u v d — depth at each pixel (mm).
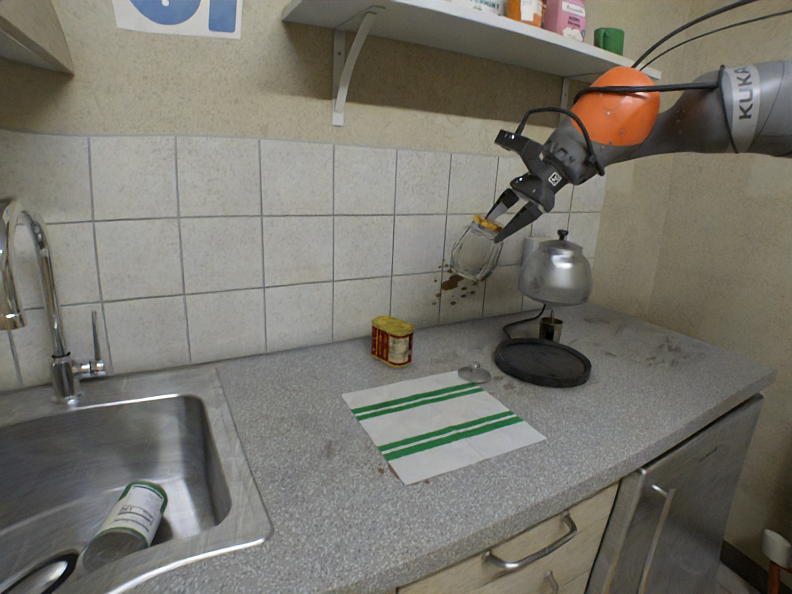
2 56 630
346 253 986
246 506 522
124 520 582
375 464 622
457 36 875
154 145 749
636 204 1493
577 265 849
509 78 1102
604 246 1459
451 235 1122
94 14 660
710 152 676
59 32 625
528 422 747
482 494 574
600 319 1297
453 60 1011
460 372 895
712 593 1121
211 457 678
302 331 980
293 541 478
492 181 1146
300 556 458
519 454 661
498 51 972
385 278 1054
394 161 991
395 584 464
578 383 881
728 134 623
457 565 576
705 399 836
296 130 875
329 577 433
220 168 816
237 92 803
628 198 1463
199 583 408
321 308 989
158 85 731
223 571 424
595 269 1464
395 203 1018
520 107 1142
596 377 925
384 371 899
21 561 625
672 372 959
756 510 1377
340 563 454
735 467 1003
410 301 1109
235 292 885
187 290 838
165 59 725
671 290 1605
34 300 702
